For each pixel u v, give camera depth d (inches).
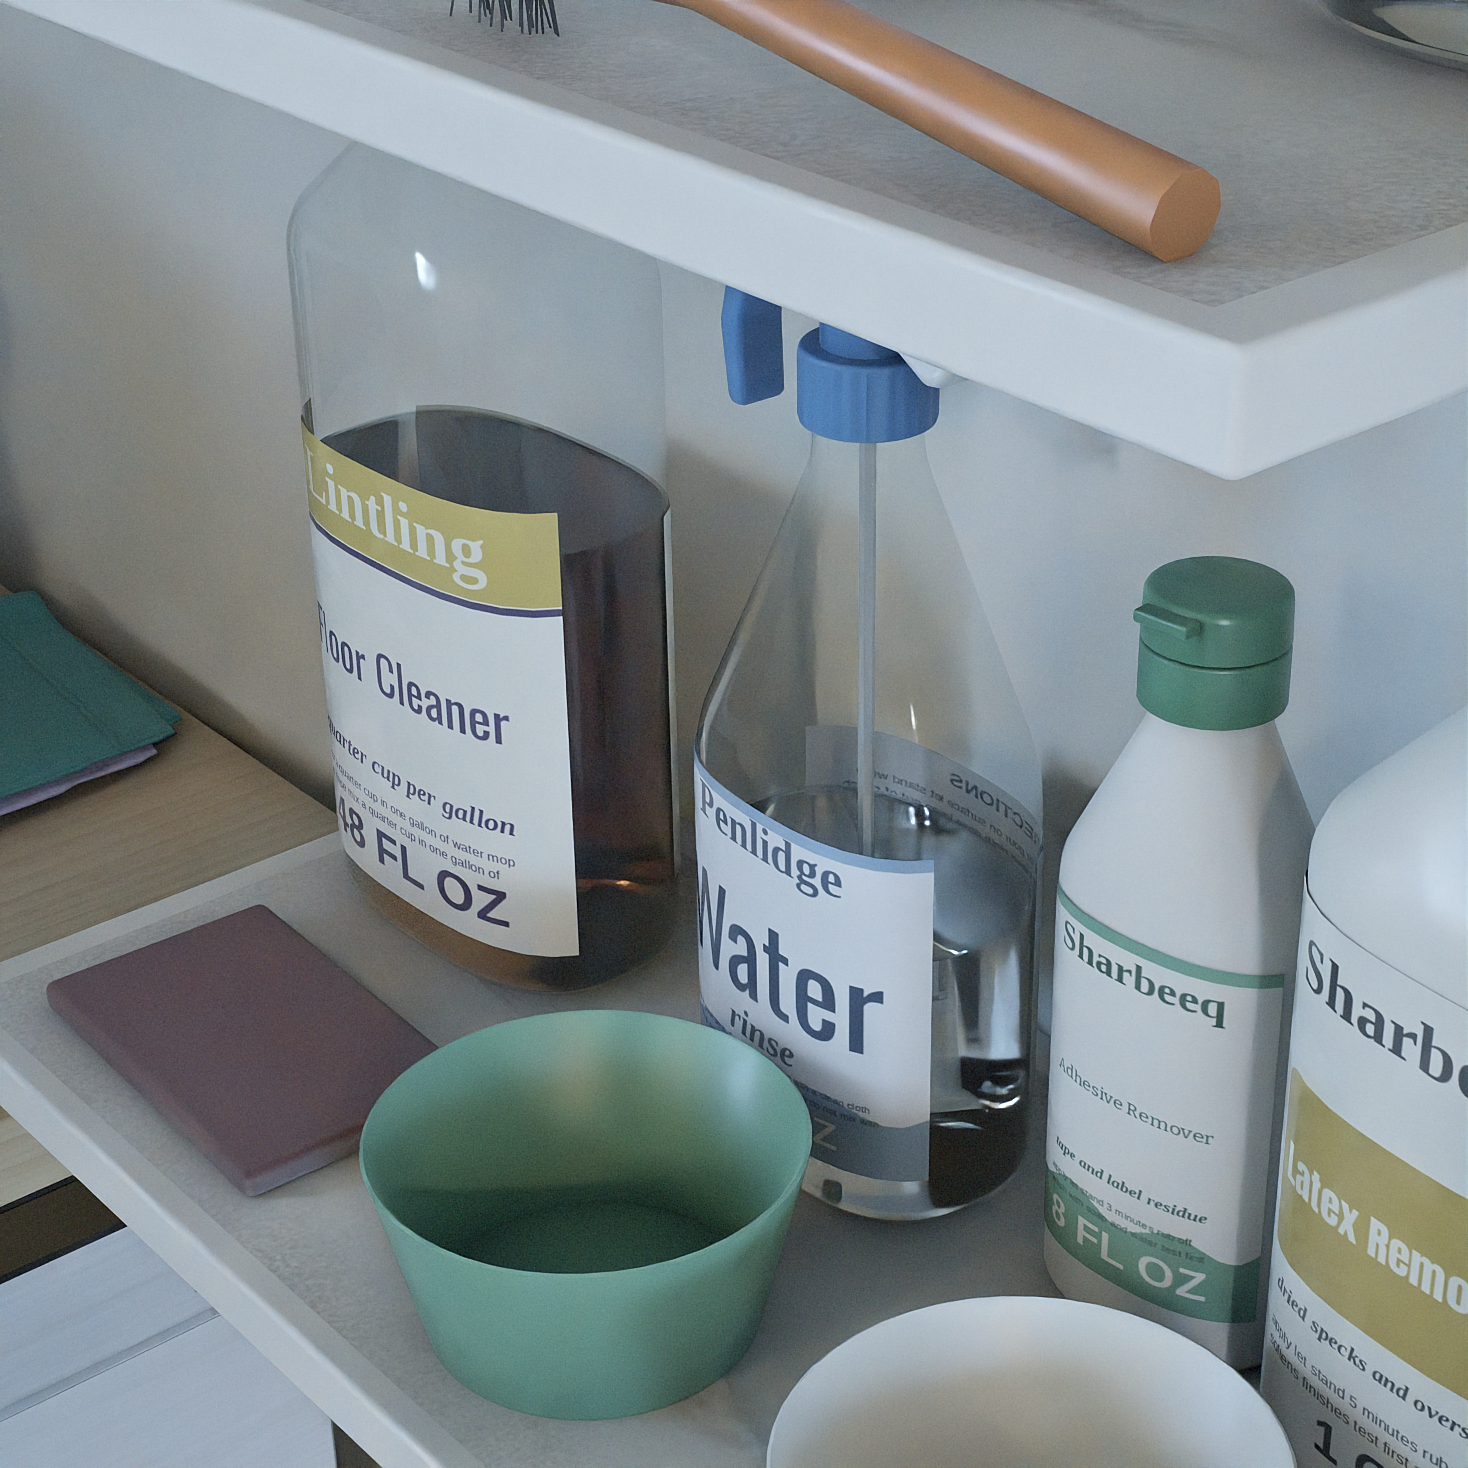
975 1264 27.79
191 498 43.45
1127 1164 25.70
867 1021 27.03
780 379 27.23
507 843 30.89
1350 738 26.47
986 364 15.34
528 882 31.03
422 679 30.67
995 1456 24.58
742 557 32.96
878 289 15.83
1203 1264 25.65
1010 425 28.73
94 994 31.55
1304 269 14.92
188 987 31.65
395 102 19.03
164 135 40.53
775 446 31.82
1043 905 30.70
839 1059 27.39
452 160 18.71
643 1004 31.85
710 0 17.26
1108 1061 25.42
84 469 46.11
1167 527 27.46
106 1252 39.60
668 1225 28.27
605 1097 28.35
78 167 42.92
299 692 42.68
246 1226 28.49
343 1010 31.20
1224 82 18.02
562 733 30.16
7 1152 34.85
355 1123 29.39
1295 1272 23.57
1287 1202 23.55
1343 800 22.16
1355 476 25.43
